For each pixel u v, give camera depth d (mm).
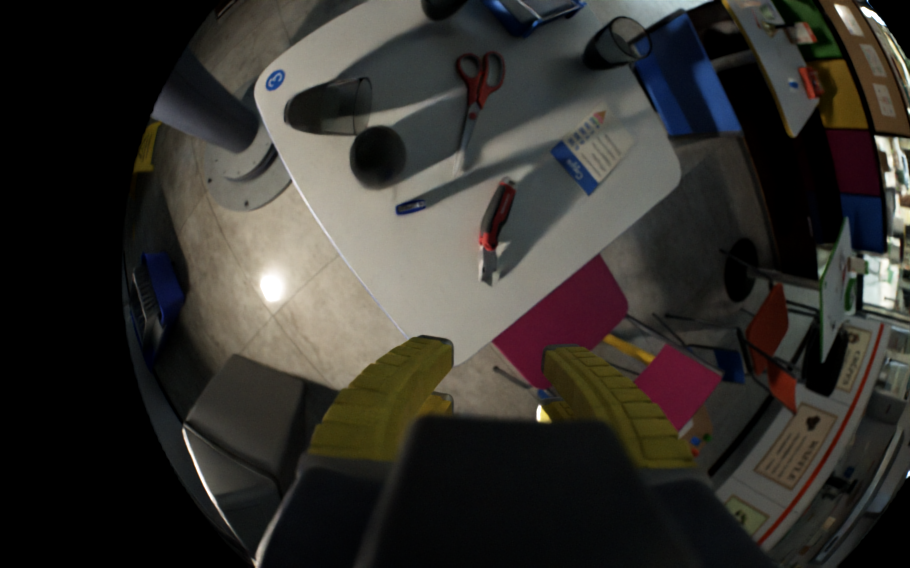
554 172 539
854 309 3956
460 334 514
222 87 400
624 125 582
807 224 1667
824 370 1587
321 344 1058
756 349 1274
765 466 1926
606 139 568
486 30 453
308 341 1034
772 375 1214
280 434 666
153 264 450
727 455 2295
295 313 1003
